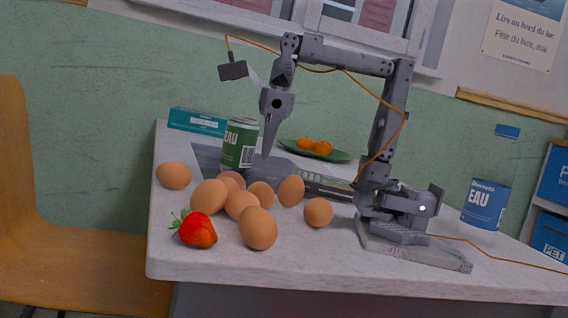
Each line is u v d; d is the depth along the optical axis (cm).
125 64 140.8
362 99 166.1
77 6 133.2
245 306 51.6
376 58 56.8
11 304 146.0
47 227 108.1
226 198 56.8
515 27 177.0
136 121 145.8
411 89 170.8
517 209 199.9
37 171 140.9
